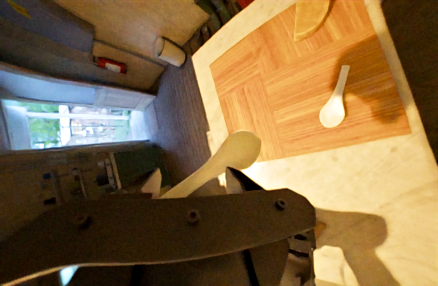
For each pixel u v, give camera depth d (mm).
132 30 1144
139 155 1939
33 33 851
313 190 271
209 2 1026
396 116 163
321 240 267
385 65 161
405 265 176
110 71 1586
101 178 1558
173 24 1249
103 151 1892
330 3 187
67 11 779
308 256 194
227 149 135
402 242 174
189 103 1694
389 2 231
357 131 206
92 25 910
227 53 356
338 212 241
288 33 250
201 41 1353
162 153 2361
